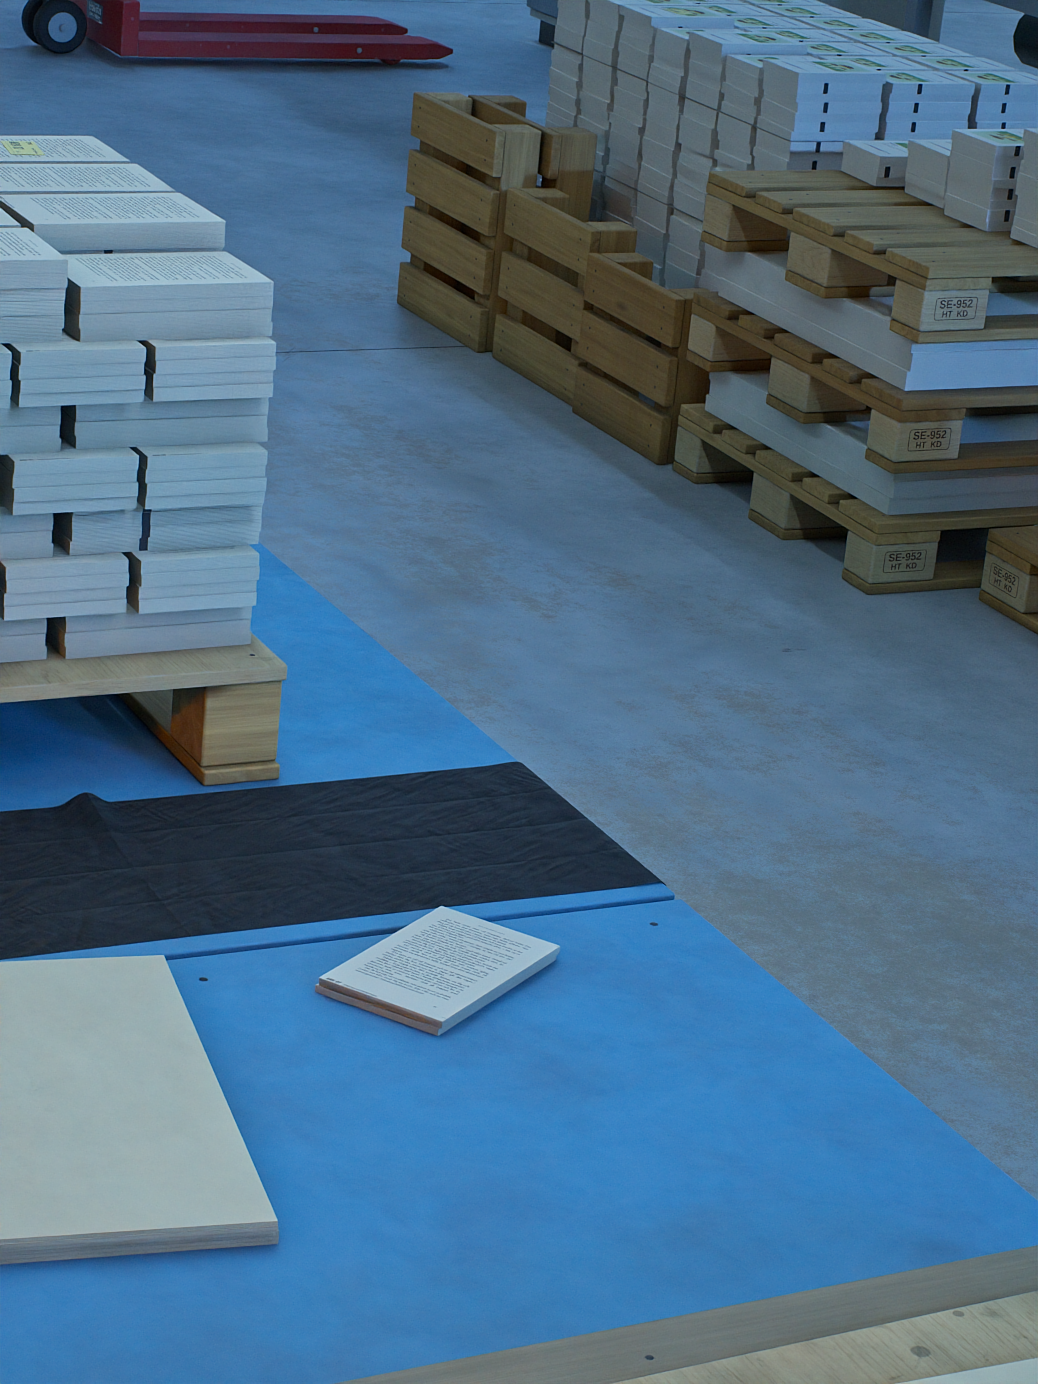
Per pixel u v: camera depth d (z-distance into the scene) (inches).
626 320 270.63
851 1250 106.76
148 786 138.21
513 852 135.09
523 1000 122.08
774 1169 111.48
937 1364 89.07
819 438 248.76
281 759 142.47
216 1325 98.92
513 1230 105.95
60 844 131.56
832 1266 105.67
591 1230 106.42
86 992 117.22
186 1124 108.67
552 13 457.12
